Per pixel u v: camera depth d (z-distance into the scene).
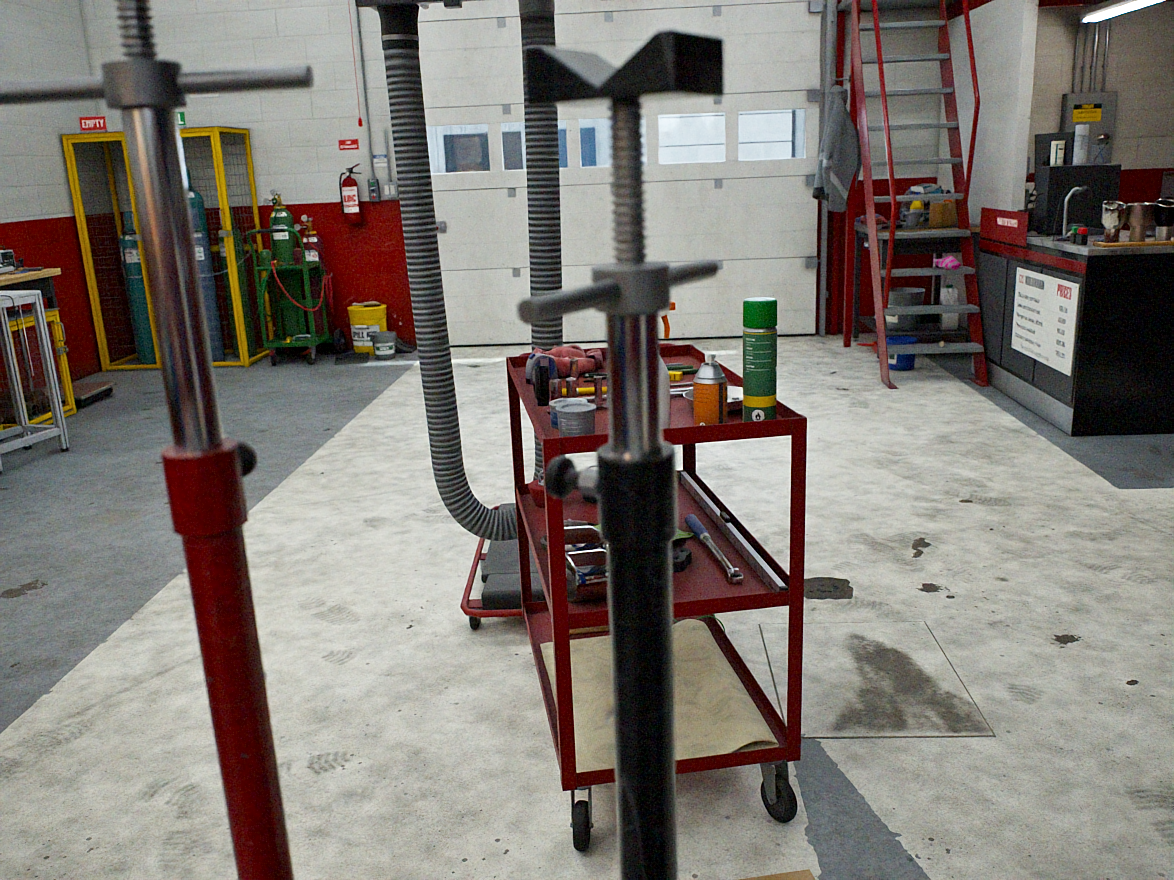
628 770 0.768
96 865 2.083
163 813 2.248
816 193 7.102
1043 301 5.111
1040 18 7.200
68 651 3.057
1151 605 3.043
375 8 2.544
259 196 7.861
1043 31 7.222
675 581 2.113
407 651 2.965
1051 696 2.566
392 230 7.877
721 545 2.299
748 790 2.241
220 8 7.492
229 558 0.786
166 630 3.173
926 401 5.651
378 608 3.268
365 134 7.687
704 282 7.797
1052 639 2.862
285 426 5.728
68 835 2.184
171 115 0.707
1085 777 2.229
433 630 3.094
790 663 2.013
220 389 6.831
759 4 7.228
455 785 2.307
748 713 2.201
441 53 7.441
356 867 2.046
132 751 2.500
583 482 0.738
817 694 2.622
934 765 2.300
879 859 2.001
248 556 3.770
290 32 7.512
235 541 0.789
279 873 0.868
